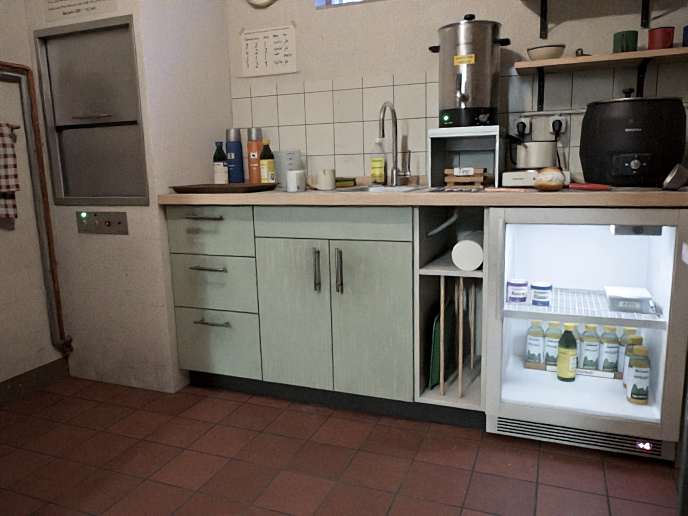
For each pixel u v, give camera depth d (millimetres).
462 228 2396
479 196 1768
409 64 2391
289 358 2206
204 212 2239
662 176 1754
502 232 1711
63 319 2603
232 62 2717
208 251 2265
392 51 2409
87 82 2343
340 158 2577
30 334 2449
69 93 2391
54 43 2374
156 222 2289
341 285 2050
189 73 2435
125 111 2293
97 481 1755
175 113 2357
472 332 2269
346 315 2075
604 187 1684
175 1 2329
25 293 2417
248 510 1586
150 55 2201
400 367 2027
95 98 2341
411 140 2435
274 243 2139
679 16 1994
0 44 2265
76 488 1719
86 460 1883
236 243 2206
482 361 1923
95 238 2435
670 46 1908
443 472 1752
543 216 1713
